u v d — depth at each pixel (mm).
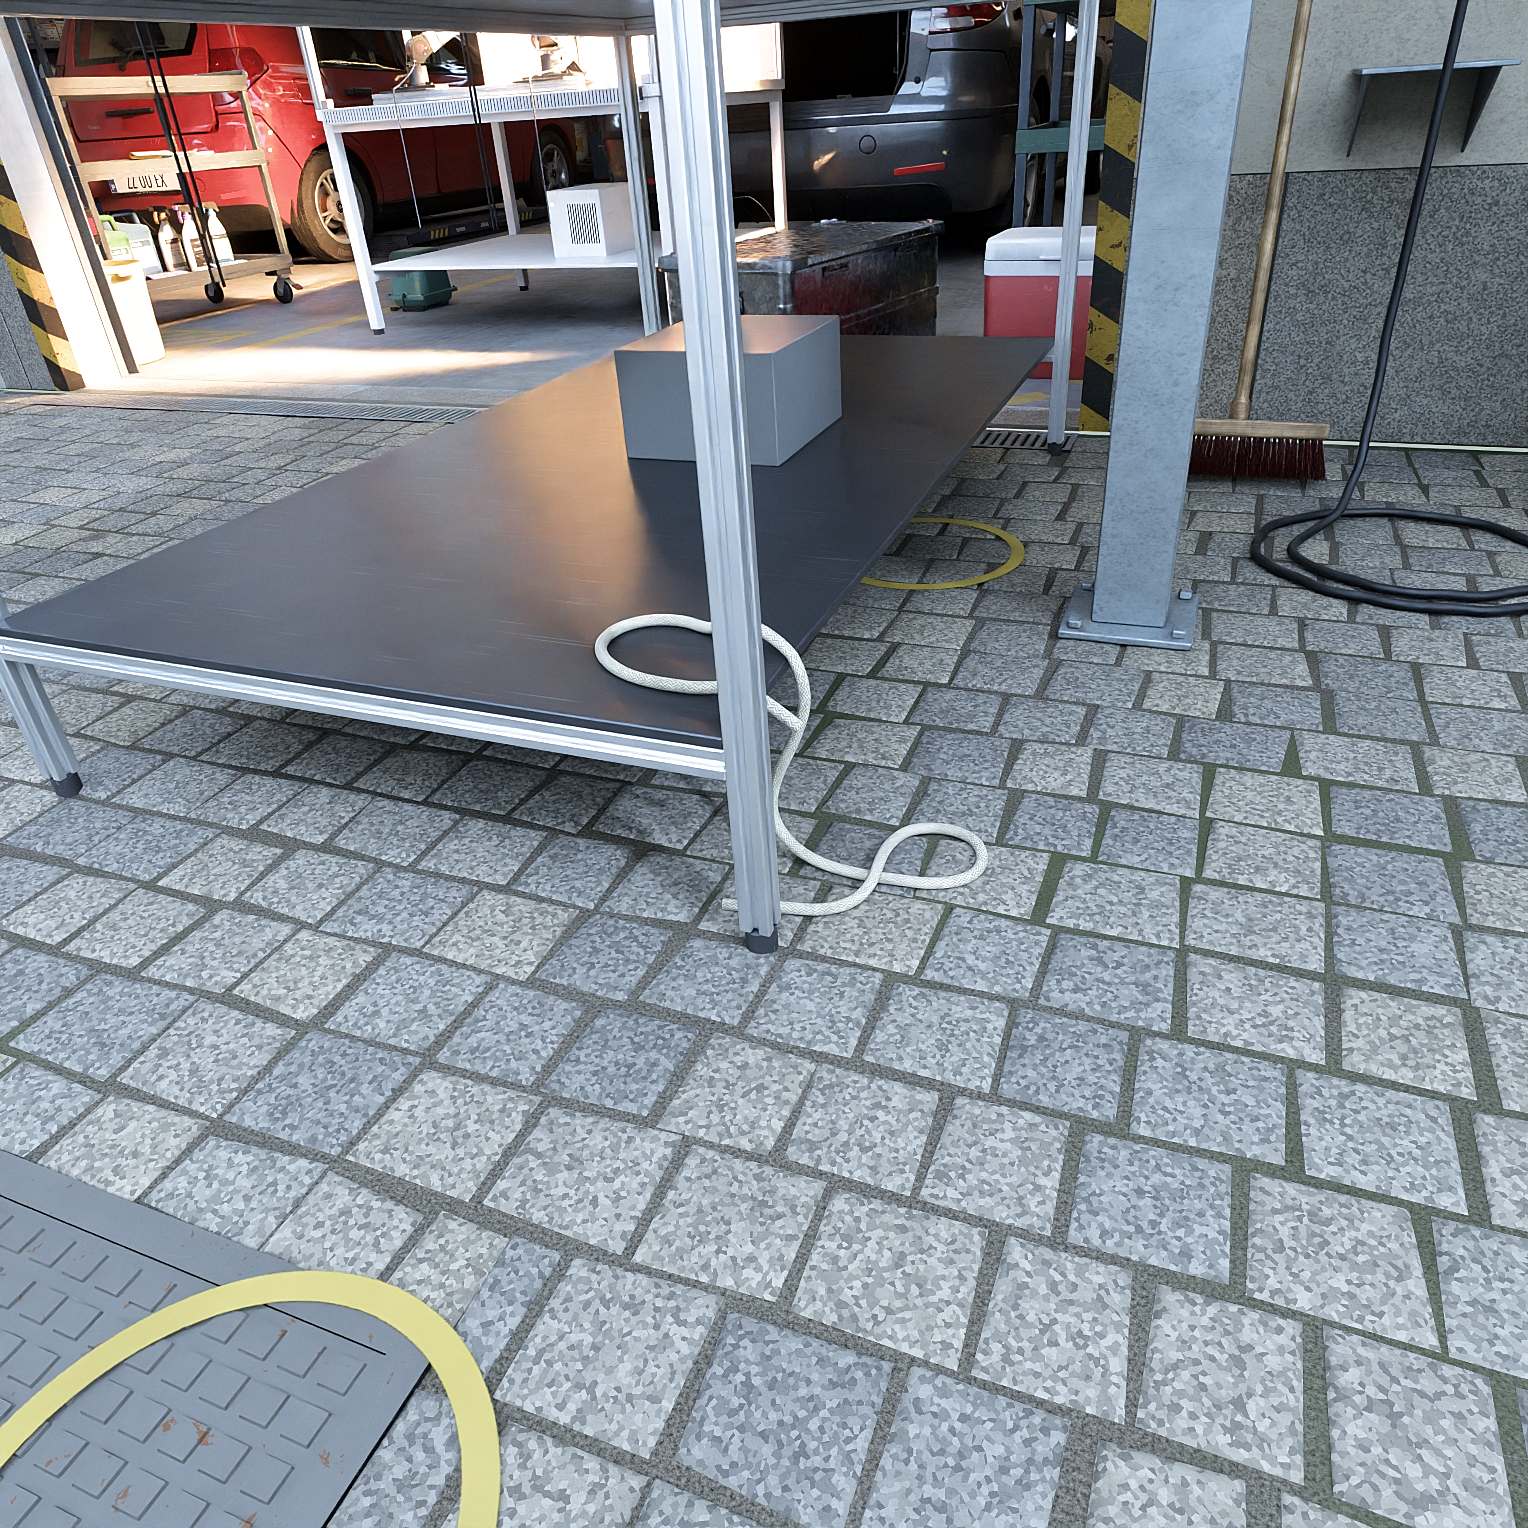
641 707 957
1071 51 5473
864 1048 912
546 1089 892
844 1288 725
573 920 1079
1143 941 1003
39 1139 878
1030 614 1624
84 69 5936
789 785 1258
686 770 934
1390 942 976
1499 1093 833
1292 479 2078
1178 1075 861
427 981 1009
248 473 2565
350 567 1306
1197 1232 743
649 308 2489
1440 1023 890
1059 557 1805
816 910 1050
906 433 1666
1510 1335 673
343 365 3646
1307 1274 714
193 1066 934
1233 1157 799
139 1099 911
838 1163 811
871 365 2094
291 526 1456
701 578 1208
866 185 4442
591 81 3509
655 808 1234
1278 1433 631
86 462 2739
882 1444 644
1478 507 1892
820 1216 777
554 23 2004
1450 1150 788
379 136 6476
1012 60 4332
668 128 673
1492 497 1928
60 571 2055
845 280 2774
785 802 1229
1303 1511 599
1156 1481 613
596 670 1026
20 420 3228
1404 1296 697
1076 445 2348
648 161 4708
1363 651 1459
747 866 971
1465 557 1706
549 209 3875
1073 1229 754
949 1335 693
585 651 1063
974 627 1605
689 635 1080
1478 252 2016
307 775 1349
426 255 4281
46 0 1184
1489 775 1191
